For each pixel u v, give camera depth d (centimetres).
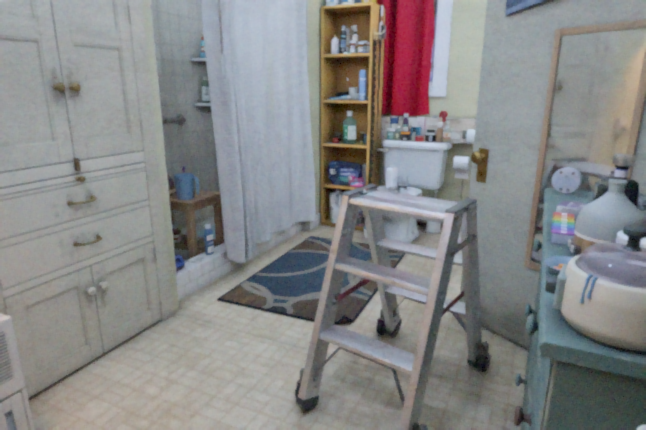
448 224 140.1
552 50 172.5
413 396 138.7
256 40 281.9
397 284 147.4
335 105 381.9
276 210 332.2
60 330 179.3
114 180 192.8
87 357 191.4
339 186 372.0
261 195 306.1
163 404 168.6
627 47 151.9
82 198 180.2
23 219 160.2
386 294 200.2
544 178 183.6
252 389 177.1
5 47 149.0
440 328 222.2
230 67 252.7
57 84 162.4
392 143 349.9
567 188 140.5
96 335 194.1
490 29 194.7
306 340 211.5
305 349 204.2
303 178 354.3
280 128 320.6
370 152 356.8
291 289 262.5
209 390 176.5
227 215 274.8
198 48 361.2
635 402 57.0
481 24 335.5
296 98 339.1
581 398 59.8
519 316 204.0
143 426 157.7
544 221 113.7
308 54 336.5
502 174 200.4
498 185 203.0
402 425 139.4
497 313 214.0
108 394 174.1
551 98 175.6
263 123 297.1
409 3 344.7
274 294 256.2
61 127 168.8
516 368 190.6
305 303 245.5
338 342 156.8
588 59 162.8
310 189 355.9
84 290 186.1
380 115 367.7
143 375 185.6
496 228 207.3
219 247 290.7
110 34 182.6
